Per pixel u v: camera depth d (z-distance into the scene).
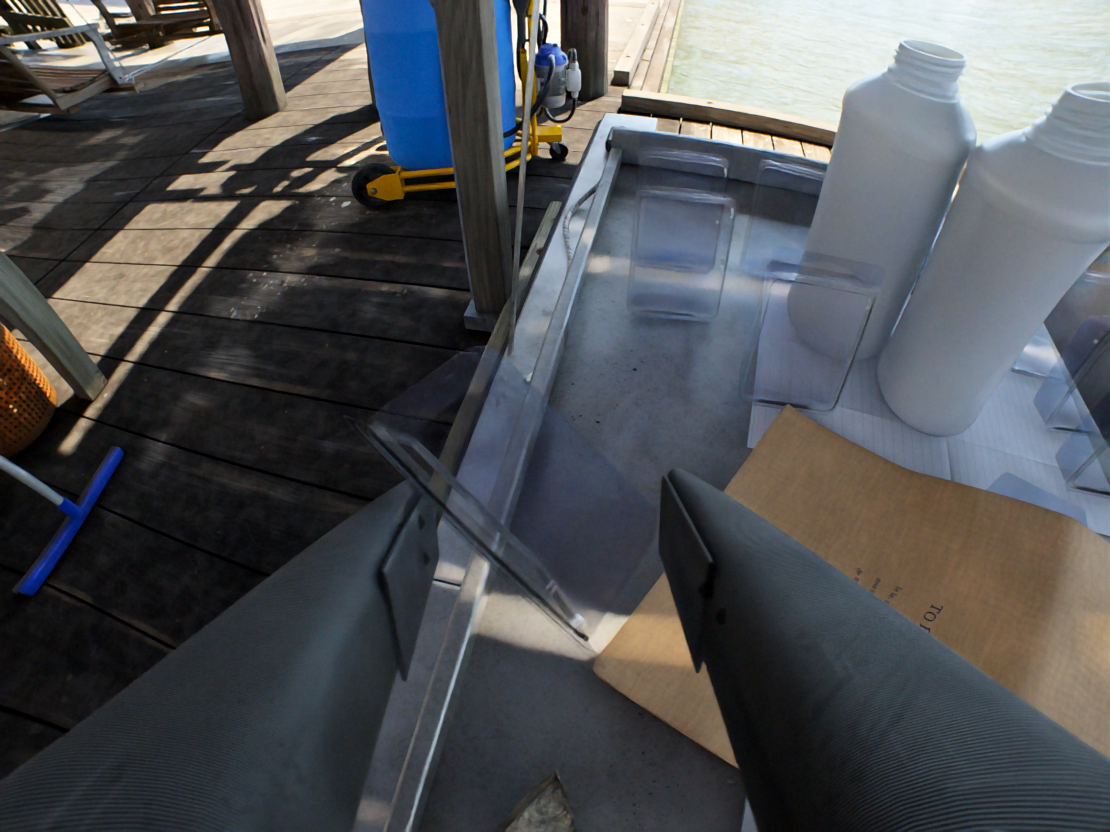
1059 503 0.309
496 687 0.263
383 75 1.712
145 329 1.661
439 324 1.608
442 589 0.665
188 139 2.746
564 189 2.061
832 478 0.326
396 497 0.113
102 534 1.177
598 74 2.567
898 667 0.055
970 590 0.250
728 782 0.229
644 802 0.225
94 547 1.153
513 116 2.002
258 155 2.446
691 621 0.097
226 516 1.224
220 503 1.246
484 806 0.225
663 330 0.415
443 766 0.237
